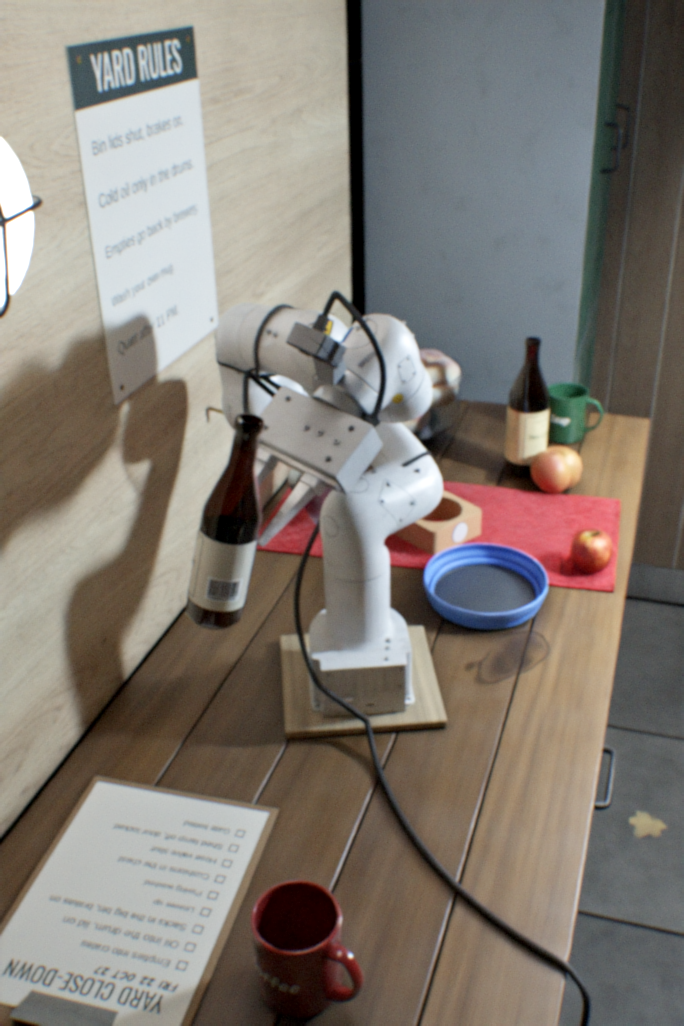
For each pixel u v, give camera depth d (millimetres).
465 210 2001
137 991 917
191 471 1432
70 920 987
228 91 1373
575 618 1427
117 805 1124
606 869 2141
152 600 1369
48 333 1049
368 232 2086
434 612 1448
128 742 1223
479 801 1127
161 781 1164
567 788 1139
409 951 957
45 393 1060
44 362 1050
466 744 1208
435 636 1400
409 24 1863
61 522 1124
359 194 2332
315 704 1253
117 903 1005
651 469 2833
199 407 1428
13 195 812
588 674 1317
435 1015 896
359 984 858
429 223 2037
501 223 1991
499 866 1044
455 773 1166
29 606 1085
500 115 1892
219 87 1345
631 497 1733
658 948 1963
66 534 1138
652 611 2971
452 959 947
